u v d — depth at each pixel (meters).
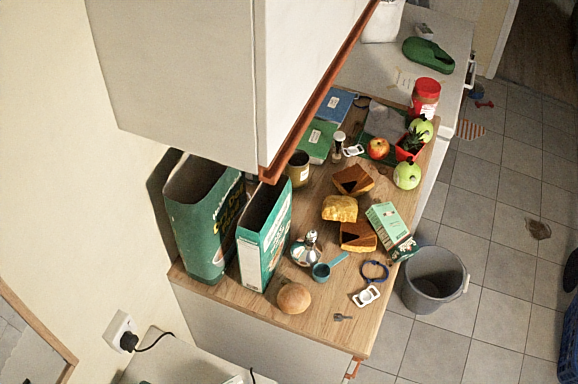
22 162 0.637
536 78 3.504
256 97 0.672
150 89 0.743
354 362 1.245
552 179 2.802
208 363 1.222
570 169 2.870
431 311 2.158
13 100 0.577
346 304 1.255
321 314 1.234
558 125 3.149
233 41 0.606
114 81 0.763
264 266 1.167
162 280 1.278
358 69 2.003
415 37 2.041
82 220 0.841
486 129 3.060
